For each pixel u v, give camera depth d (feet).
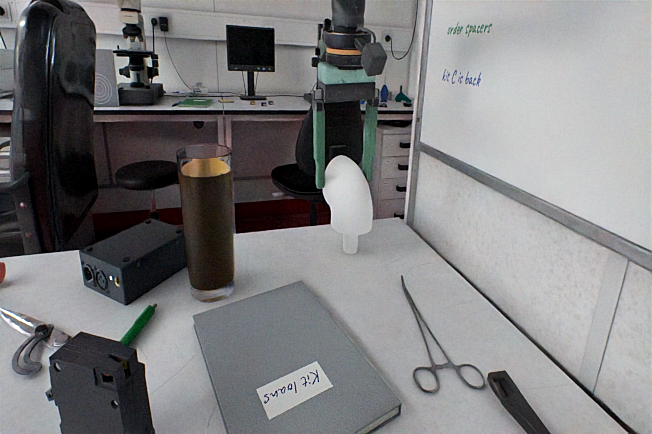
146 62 6.650
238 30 6.975
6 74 6.063
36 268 1.673
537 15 1.333
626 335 1.138
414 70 9.341
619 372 1.165
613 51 1.084
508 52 1.473
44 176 3.427
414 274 1.789
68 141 3.976
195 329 1.360
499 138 1.544
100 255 1.498
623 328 1.146
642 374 1.100
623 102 1.065
